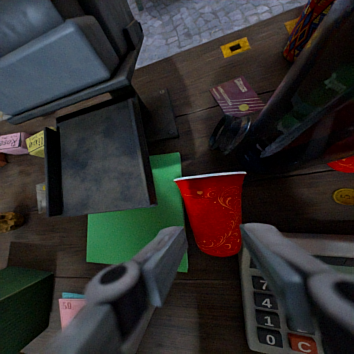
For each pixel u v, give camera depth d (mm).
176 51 1249
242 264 133
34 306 187
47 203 80
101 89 64
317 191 142
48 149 88
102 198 80
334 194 136
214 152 175
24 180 260
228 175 96
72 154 91
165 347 158
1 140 249
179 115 195
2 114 1828
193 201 112
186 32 1251
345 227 132
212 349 146
